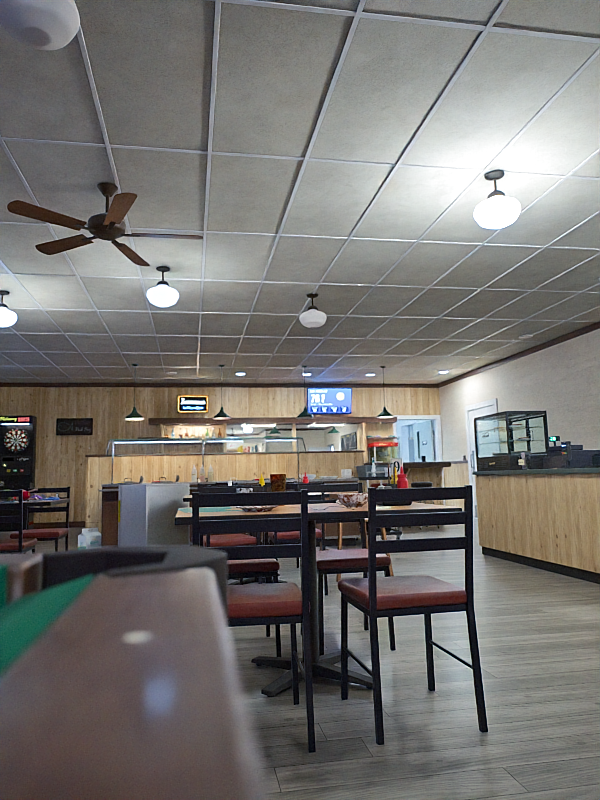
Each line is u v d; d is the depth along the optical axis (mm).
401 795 1685
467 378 12144
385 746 1991
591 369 8382
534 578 5046
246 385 12798
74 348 9110
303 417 10993
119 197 3548
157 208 4480
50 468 11941
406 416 13307
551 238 5236
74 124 3403
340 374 12008
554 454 5628
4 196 4236
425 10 2626
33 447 11751
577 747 1952
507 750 1942
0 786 147
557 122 3494
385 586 2298
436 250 5454
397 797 1675
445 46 2850
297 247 5305
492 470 6355
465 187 4263
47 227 4768
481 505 6595
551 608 3931
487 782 1745
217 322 7789
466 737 2044
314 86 3120
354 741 2034
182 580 440
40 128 3434
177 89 3119
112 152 3702
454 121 3460
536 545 5545
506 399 10643
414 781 1760
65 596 394
